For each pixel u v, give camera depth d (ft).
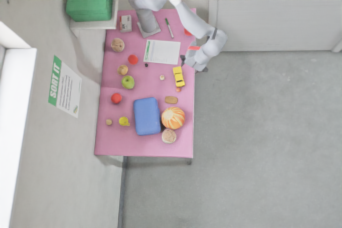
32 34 3.601
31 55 3.560
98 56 5.853
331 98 7.834
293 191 7.390
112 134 5.712
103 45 6.134
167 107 5.721
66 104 4.513
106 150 5.649
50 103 4.042
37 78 3.722
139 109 5.515
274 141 7.729
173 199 7.656
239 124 7.933
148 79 5.902
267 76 8.164
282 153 7.636
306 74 8.060
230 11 6.586
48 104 3.995
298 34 7.403
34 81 3.657
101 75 6.040
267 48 8.175
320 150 7.553
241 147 7.784
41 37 3.800
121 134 5.692
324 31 7.221
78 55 4.924
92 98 5.570
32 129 3.629
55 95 4.175
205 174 7.719
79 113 4.996
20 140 3.315
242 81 8.207
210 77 8.335
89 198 5.492
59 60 4.276
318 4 6.220
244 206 7.431
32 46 3.604
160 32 6.121
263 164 7.622
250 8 6.450
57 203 4.282
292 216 7.257
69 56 4.596
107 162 6.498
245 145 7.785
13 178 3.219
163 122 5.404
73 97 4.752
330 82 7.937
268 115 7.907
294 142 7.669
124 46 6.134
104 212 6.345
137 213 7.670
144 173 7.896
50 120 4.053
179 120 5.310
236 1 6.235
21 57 3.568
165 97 5.731
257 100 8.035
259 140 7.777
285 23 6.955
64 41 4.425
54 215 4.200
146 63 5.926
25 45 3.525
